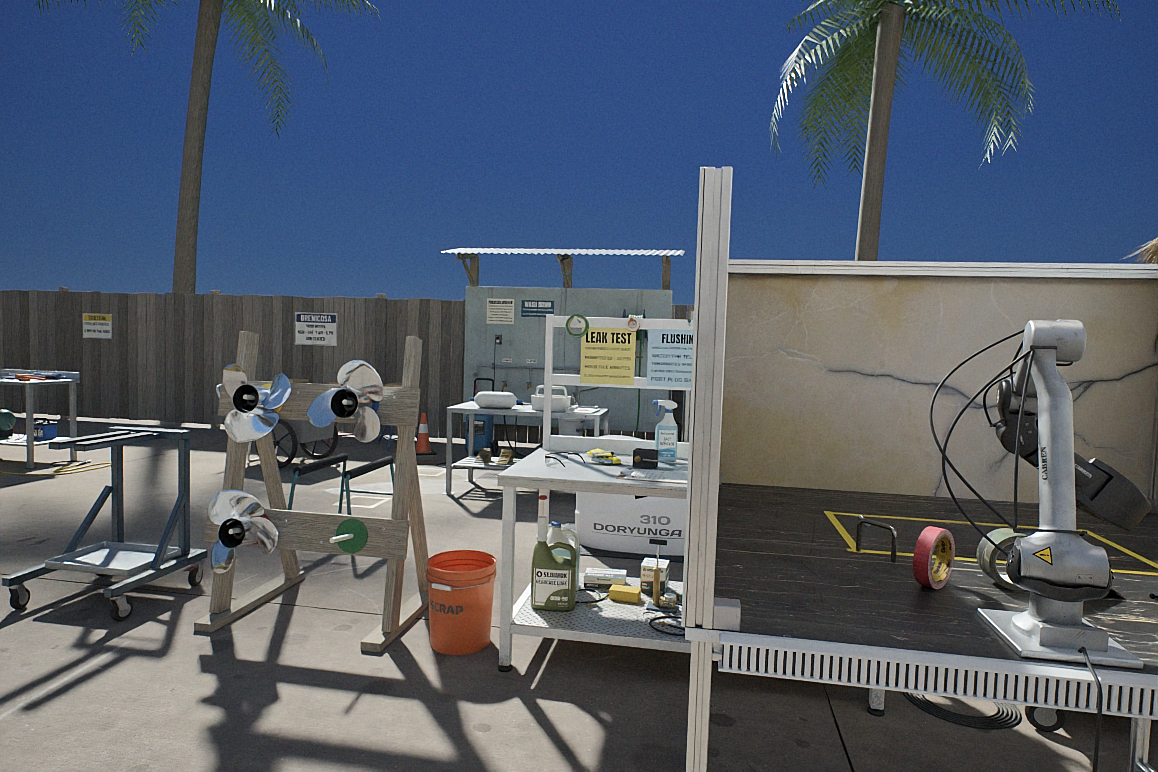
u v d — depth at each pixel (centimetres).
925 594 119.3
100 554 349.0
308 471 432.4
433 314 864.5
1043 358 107.7
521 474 271.7
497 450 795.8
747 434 208.9
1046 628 96.8
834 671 96.0
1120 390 190.6
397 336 874.3
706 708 103.4
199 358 925.2
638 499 429.7
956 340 197.3
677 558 424.2
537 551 288.6
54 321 962.1
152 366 938.6
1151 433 189.9
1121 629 106.6
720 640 98.8
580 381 329.9
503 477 269.6
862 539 152.6
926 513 179.1
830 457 205.0
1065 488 101.8
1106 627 107.2
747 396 208.3
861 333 201.7
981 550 125.7
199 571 356.6
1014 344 194.7
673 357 321.6
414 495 328.2
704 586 101.6
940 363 198.4
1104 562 96.8
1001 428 130.1
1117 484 124.2
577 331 807.6
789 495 195.6
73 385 670.3
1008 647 98.8
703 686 103.4
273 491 342.2
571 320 323.2
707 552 101.2
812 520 168.0
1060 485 102.0
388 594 299.3
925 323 198.5
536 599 288.0
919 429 200.3
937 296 197.6
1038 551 99.9
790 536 153.2
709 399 100.9
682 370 321.2
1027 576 100.3
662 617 283.8
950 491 113.8
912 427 200.6
